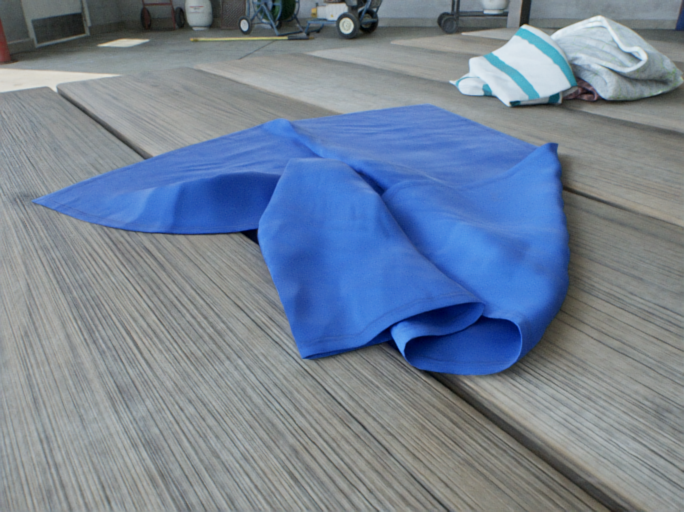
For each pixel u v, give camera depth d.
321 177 0.318
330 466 0.163
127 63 4.344
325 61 0.816
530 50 0.584
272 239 0.274
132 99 0.614
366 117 0.515
